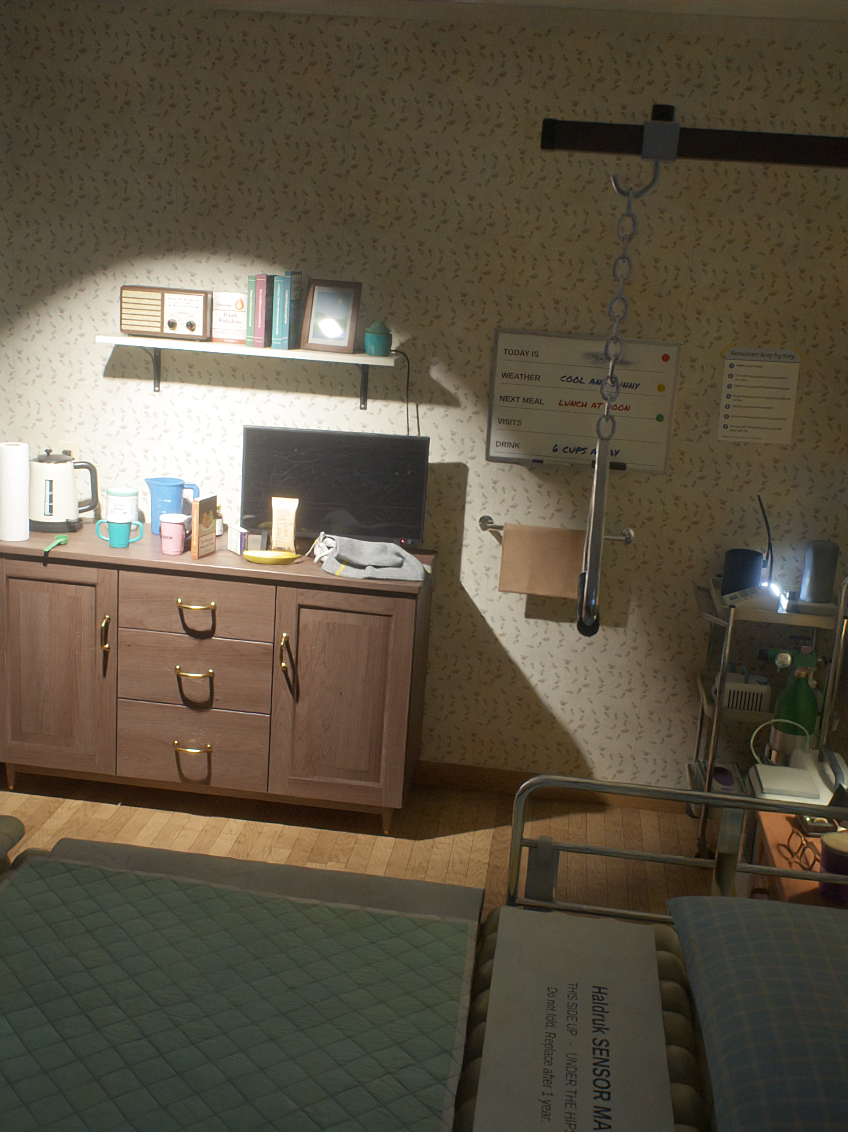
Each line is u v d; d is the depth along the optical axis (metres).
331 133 3.784
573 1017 1.843
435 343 3.891
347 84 3.746
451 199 3.786
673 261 3.751
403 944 2.002
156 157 3.863
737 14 3.514
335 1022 1.790
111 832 3.739
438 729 4.184
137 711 3.796
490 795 4.177
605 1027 1.824
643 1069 1.736
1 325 4.045
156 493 3.929
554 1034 1.799
